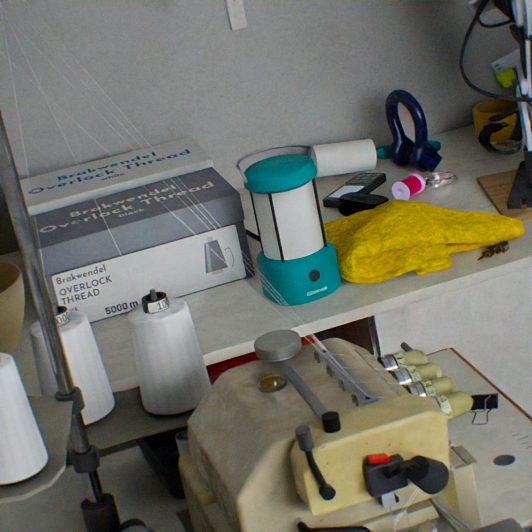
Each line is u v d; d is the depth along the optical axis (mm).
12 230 2350
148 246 2007
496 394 1543
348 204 2210
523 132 2152
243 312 1957
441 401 1229
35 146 2320
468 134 2485
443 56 2481
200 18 2336
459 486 1291
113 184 2165
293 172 1888
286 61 2400
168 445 1591
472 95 2519
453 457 1303
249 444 1213
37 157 2326
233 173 2433
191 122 2384
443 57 2481
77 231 1997
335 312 1902
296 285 1931
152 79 2343
